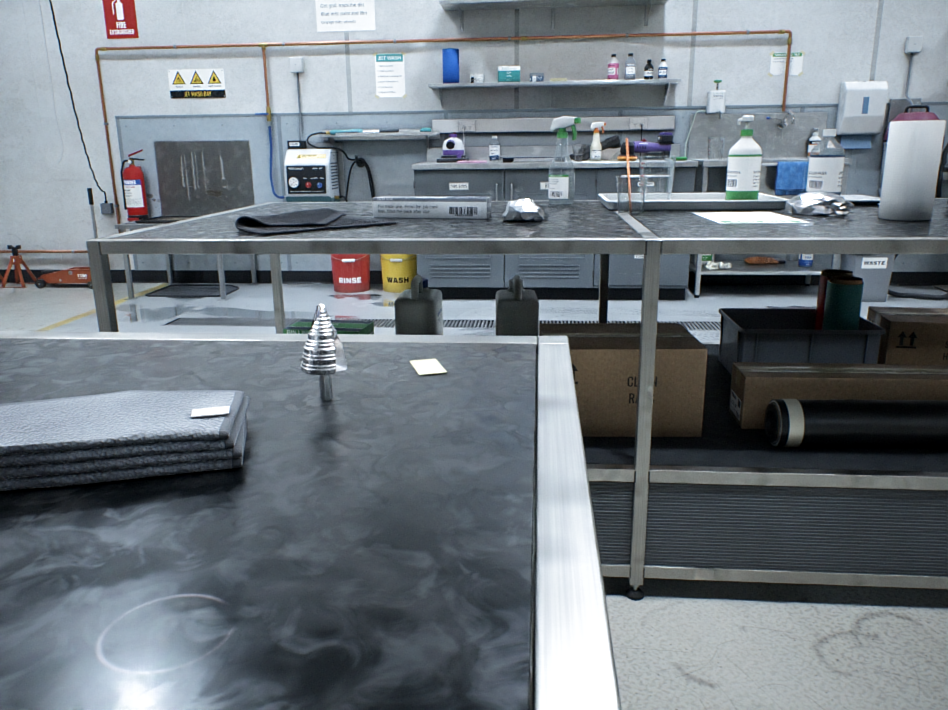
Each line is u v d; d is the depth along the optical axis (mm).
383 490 428
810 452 1754
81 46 5602
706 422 1951
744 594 1769
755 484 1656
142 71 5610
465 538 374
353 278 5471
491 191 4960
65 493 429
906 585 1687
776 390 1870
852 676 1493
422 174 4971
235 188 5771
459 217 2032
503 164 4875
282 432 518
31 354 725
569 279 5065
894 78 5175
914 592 1768
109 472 439
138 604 324
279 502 415
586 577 339
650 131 5401
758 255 5559
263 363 685
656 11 5198
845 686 1466
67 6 5536
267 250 1617
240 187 5766
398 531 382
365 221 1943
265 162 5702
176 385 624
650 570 1733
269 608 319
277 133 5638
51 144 5814
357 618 312
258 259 5903
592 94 5374
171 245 1633
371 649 293
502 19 5298
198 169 5759
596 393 1835
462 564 351
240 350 730
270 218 1893
